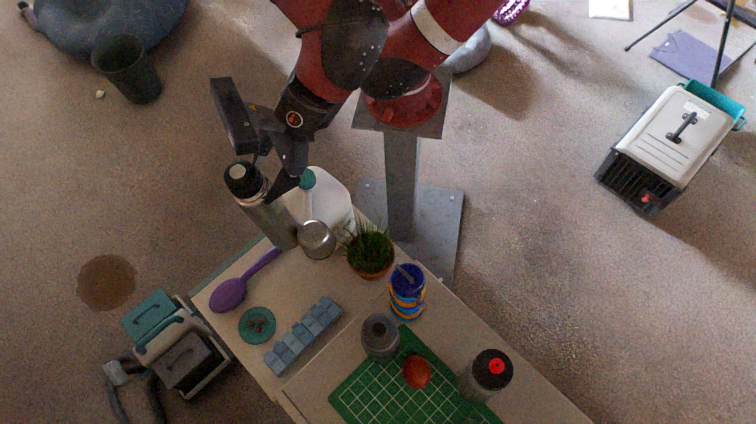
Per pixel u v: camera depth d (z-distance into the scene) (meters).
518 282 1.982
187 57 2.622
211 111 2.451
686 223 2.061
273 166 2.287
